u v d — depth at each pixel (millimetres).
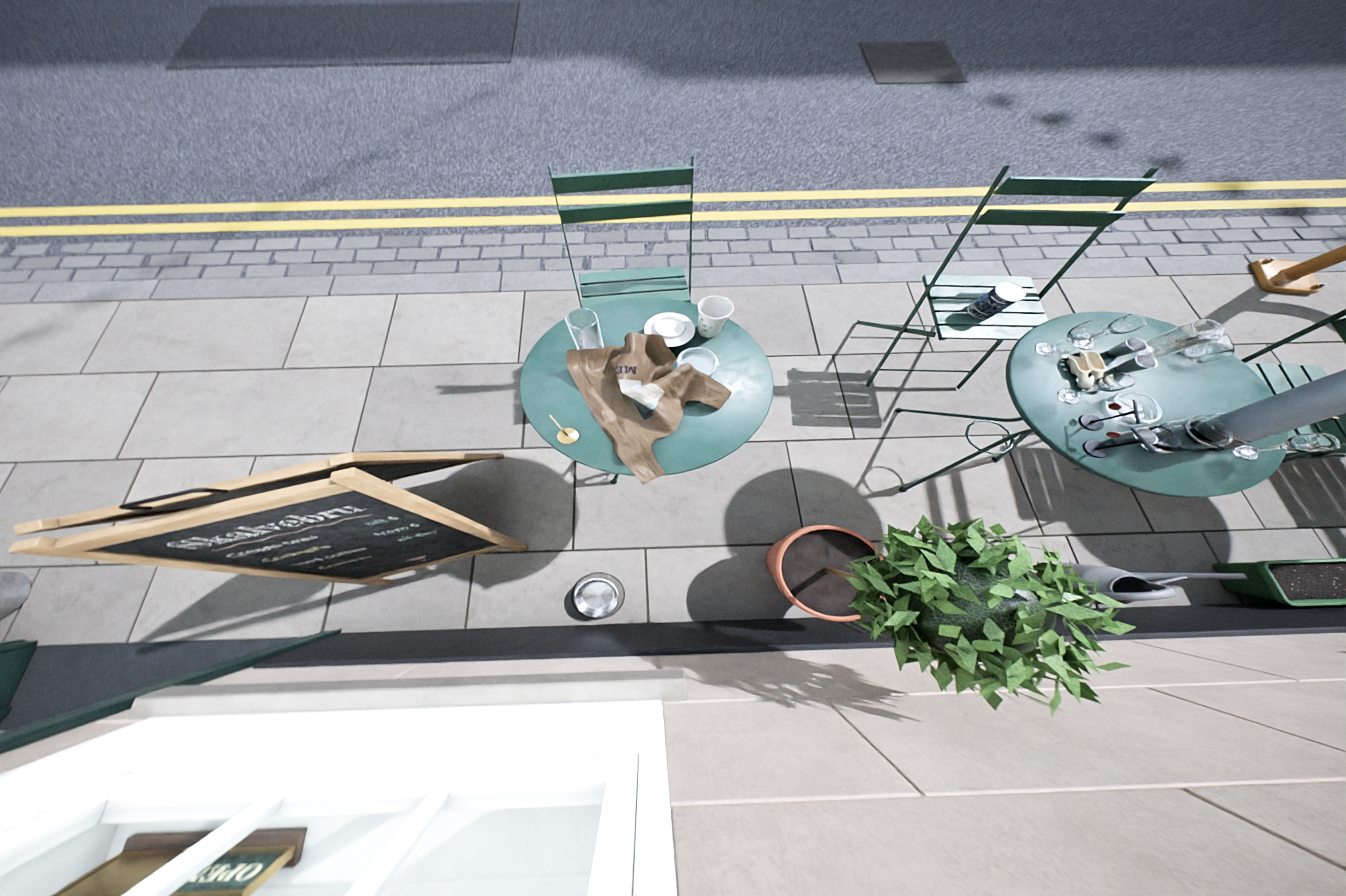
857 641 1066
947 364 1742
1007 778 506
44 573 1416
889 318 1836
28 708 1260
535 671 943
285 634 1340
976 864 381
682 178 1082
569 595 1387
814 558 1190
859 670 888
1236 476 830
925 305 1866
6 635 1345
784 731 636
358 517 841
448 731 739
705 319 875
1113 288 1901
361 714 749
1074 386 912
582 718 747
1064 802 460
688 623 1320
